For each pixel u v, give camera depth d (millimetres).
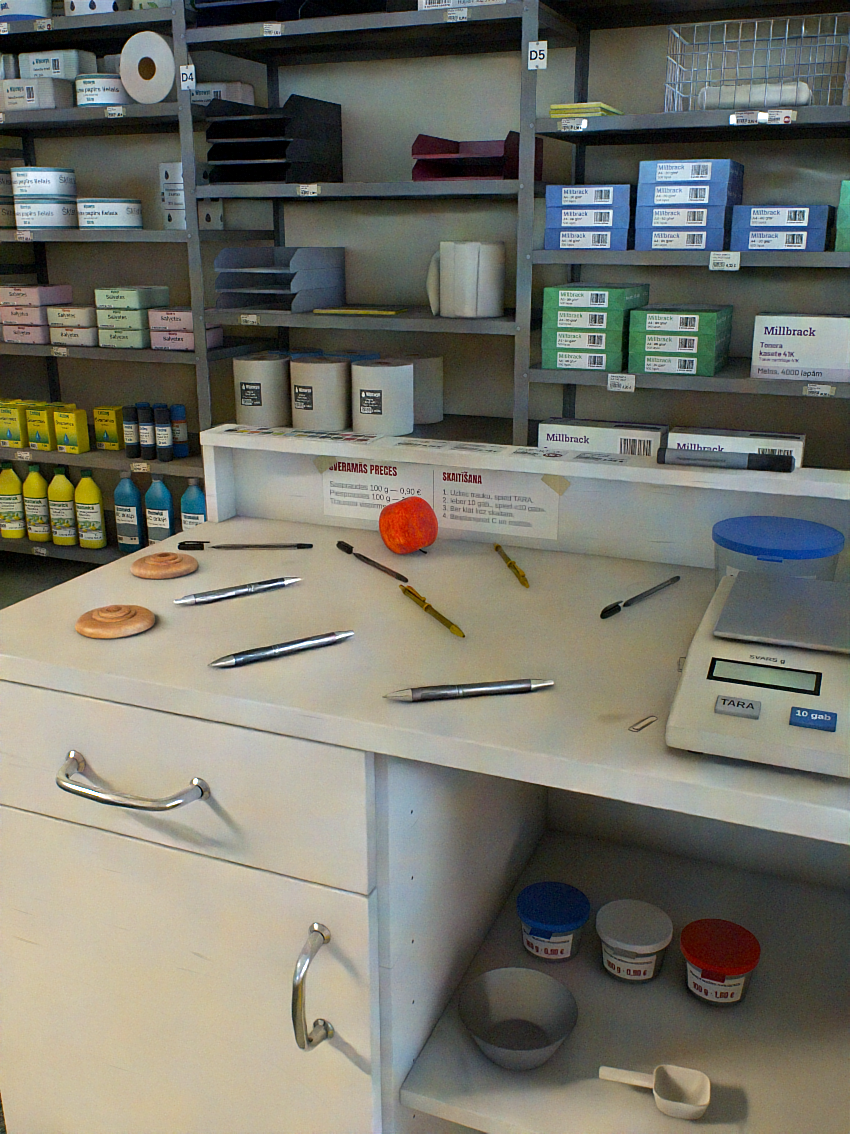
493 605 1045
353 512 1306
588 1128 893
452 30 2846
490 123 3136
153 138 3574
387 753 800
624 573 1141
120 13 2949
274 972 910
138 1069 1016
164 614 1022
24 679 925
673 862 1268
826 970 1083
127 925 964
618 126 2538
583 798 1311
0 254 3952
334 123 3141
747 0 2719
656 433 2755
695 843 1270
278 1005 919
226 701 845
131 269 3753
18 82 3165
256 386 3172
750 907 1184
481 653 927
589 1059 968
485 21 2774
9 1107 1114
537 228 3171
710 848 1264
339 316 2957
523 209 2676
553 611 1028
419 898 929
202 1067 980
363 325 2936
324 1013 901
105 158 3666
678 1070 927
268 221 3499
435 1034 998
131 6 3135
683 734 736
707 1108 914
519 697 840
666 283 3075
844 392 2514
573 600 1058
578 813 1320
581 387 3257
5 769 967
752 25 2806
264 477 1342
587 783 742
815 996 1046
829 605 865
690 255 2558
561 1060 967
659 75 2926
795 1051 977
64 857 970
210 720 862
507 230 3207
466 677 877
